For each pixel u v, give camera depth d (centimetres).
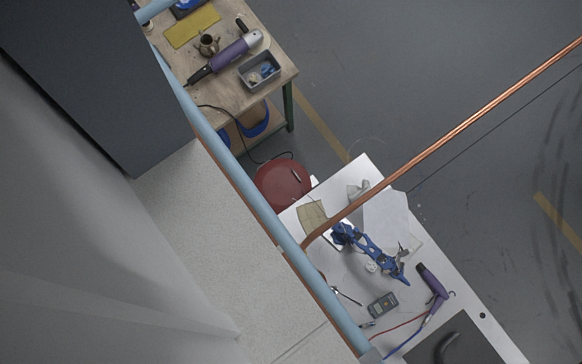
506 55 421.9
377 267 299.3
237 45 316.8
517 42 424.1
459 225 394.9
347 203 306.8
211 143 119.1
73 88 63.7
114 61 64.3
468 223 395.1
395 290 296.6
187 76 323.7
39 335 21.5
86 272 27.8
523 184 400.7
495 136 408.5
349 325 110.7
